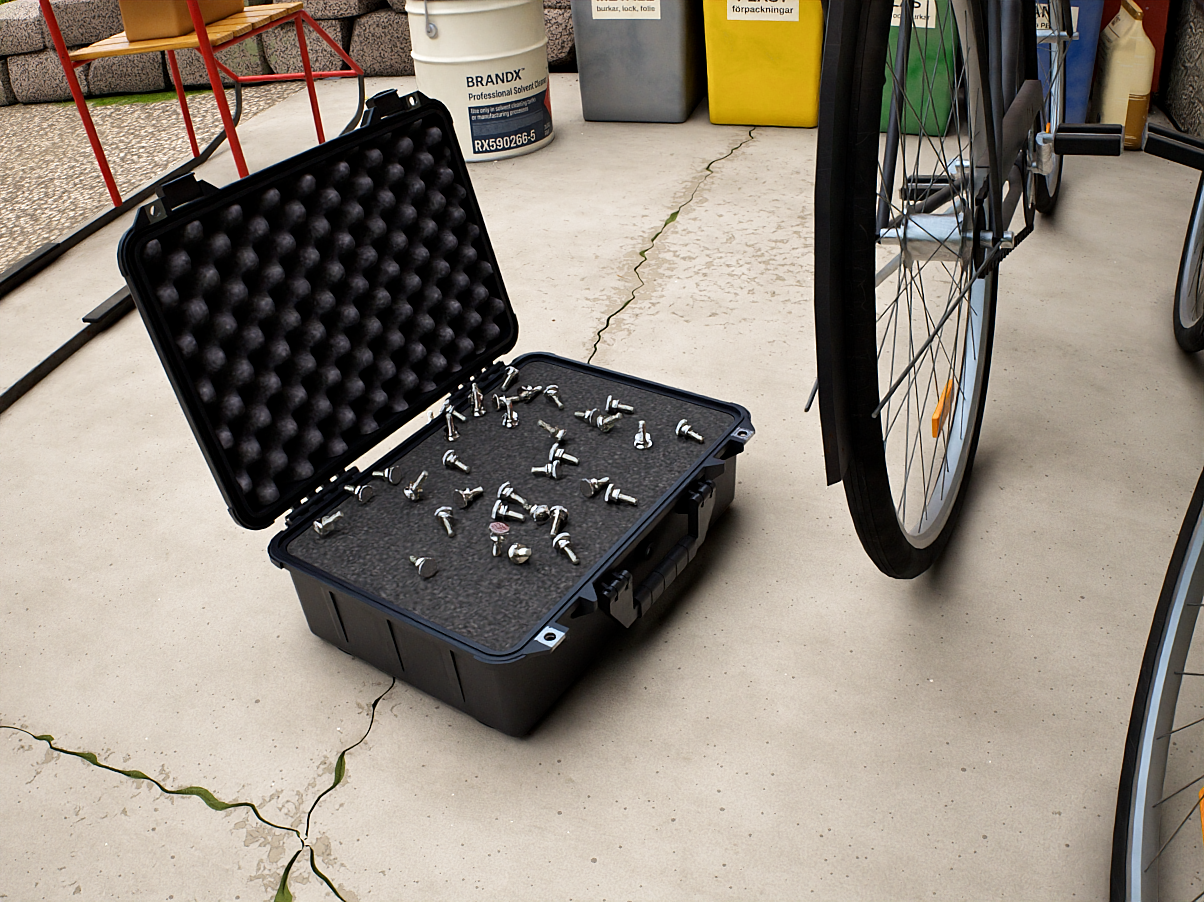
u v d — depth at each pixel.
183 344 0.941
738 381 1.480
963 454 1.215
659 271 1.804
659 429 1.162
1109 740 0.911
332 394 1.118
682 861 0.843
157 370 1.620
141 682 1.041
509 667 0.874
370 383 1.155
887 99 2.368
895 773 0.904
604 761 0.937
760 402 1.430
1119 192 2.072
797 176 2.181
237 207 0.974
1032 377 1.453
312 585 1.012
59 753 0.960
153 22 2.017
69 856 0.856
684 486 1.063
